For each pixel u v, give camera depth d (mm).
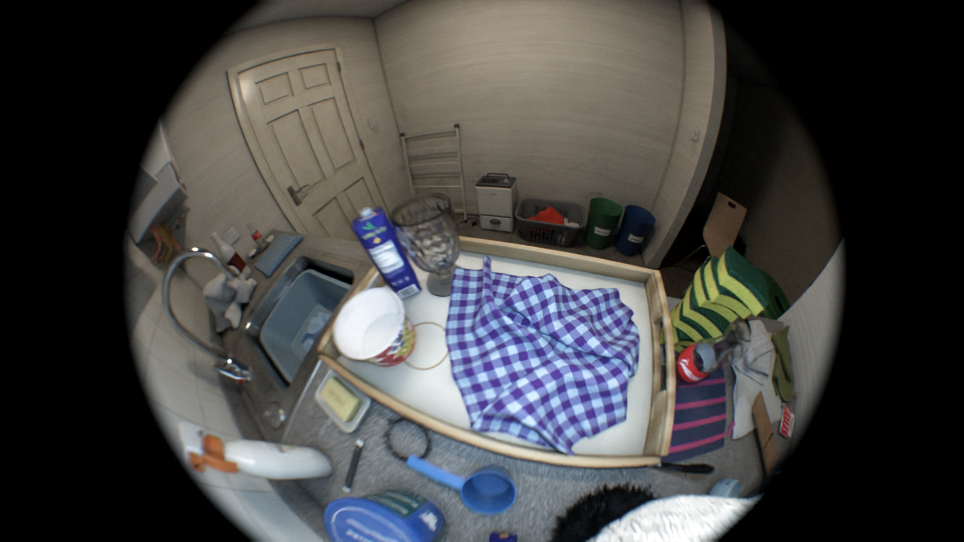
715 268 153
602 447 159
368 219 234
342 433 206
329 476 145
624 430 166
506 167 1648
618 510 66
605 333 255
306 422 207
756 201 760
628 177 1298
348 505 75
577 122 1138
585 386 197
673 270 1382
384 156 1558
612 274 323
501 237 1859
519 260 379
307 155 886
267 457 72
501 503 125
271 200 749
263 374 256
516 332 256
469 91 1172
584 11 382
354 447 193
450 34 762
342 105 937
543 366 225
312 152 917
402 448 201
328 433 202
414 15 590
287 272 509
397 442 207
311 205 1051
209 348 144
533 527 105
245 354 284
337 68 696
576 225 1583
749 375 132
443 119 1422
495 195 1616
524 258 370
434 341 287
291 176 839
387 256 277
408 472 175
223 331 335
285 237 661
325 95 764
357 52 728
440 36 781
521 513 126
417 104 1337
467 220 2100
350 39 582
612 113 971
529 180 1678
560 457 143
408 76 1113
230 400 149
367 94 1078
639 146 1065
